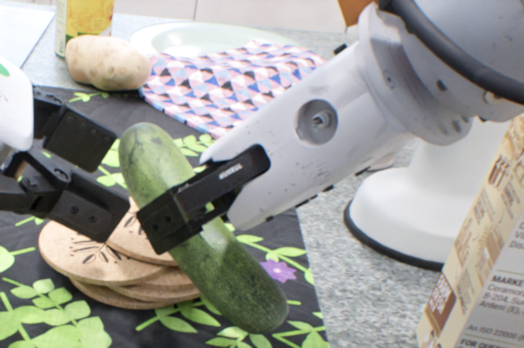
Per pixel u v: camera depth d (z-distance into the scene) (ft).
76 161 1.522
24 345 1.491
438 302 1.517
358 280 1.794
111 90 2.774
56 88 2.800
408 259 1.861
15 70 1.390
